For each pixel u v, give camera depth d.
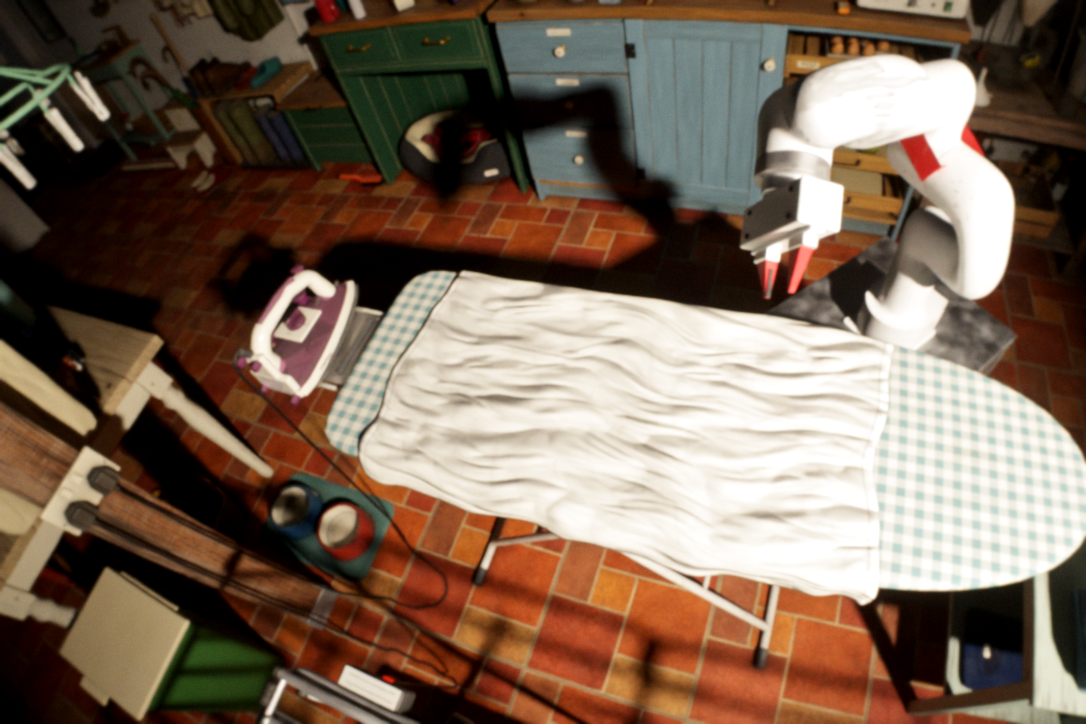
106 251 3.130
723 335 0.852
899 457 0.699
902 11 1.438
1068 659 0.728
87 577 1.811
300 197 2.963
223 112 2.952
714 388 0.806
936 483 0.669
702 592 1.251
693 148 2.044
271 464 1.973
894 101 0.469
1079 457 0.641
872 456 0.704
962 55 1.680
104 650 1.114
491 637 1.516
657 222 2.348
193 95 3.066
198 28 2.870
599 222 2.405
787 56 1.637
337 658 1.537
